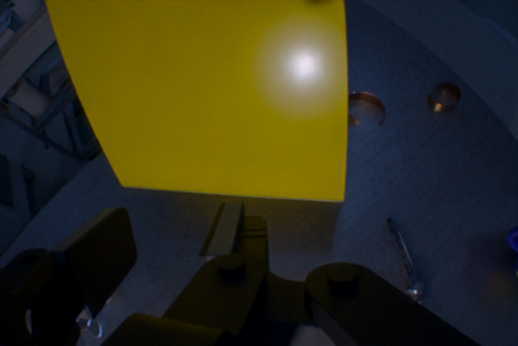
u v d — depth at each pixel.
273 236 0.348
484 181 0.313
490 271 0.274
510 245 0.251
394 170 0.345
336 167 0.229
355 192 0.347
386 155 0.354
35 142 1.750
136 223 0.387
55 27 0.195
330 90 0.188
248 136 0.230
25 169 1.576
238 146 0.239
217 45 0.185
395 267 0.308
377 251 0.319
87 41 0.201
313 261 0.330
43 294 0.051
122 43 0.197
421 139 0.351
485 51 1.331
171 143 0.255
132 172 0.297
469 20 1.427
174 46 0.192
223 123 0.227
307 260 0.331
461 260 0.290
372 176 0.349
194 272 0.350
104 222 0.080
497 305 0.255
